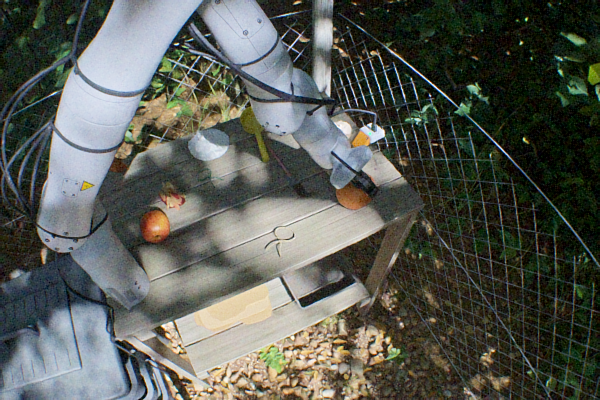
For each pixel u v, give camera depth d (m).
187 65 2.392
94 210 0.517
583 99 0.622
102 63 0.270
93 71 0.274
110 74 0.280
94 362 0.634
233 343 1.176
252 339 1.187
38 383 0.581
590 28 0.661
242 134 0.968
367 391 1.262
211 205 0.825
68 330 0.660
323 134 0.571
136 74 0.297
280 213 0.813
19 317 0.662
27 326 0.651
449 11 0.921
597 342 0.773
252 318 1.230
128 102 0.321
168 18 0.262
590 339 0.846
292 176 0.863
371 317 1.484
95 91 0.289
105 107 0.305
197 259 0.741
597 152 1.181
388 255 1.045
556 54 0.695
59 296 0.708
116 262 0.563
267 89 0.416
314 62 1.274
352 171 0.605
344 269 1.318
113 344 0.668
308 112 0.532
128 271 0.605
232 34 0.359
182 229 0.786
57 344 0.636
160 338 1.286
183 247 0.758
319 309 1.256
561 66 0.657
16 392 0.554
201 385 1.203
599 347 0.758
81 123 0.309
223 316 1.219
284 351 1.386
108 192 0.855
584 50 0.523
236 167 0.896
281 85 0.443
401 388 1.287
